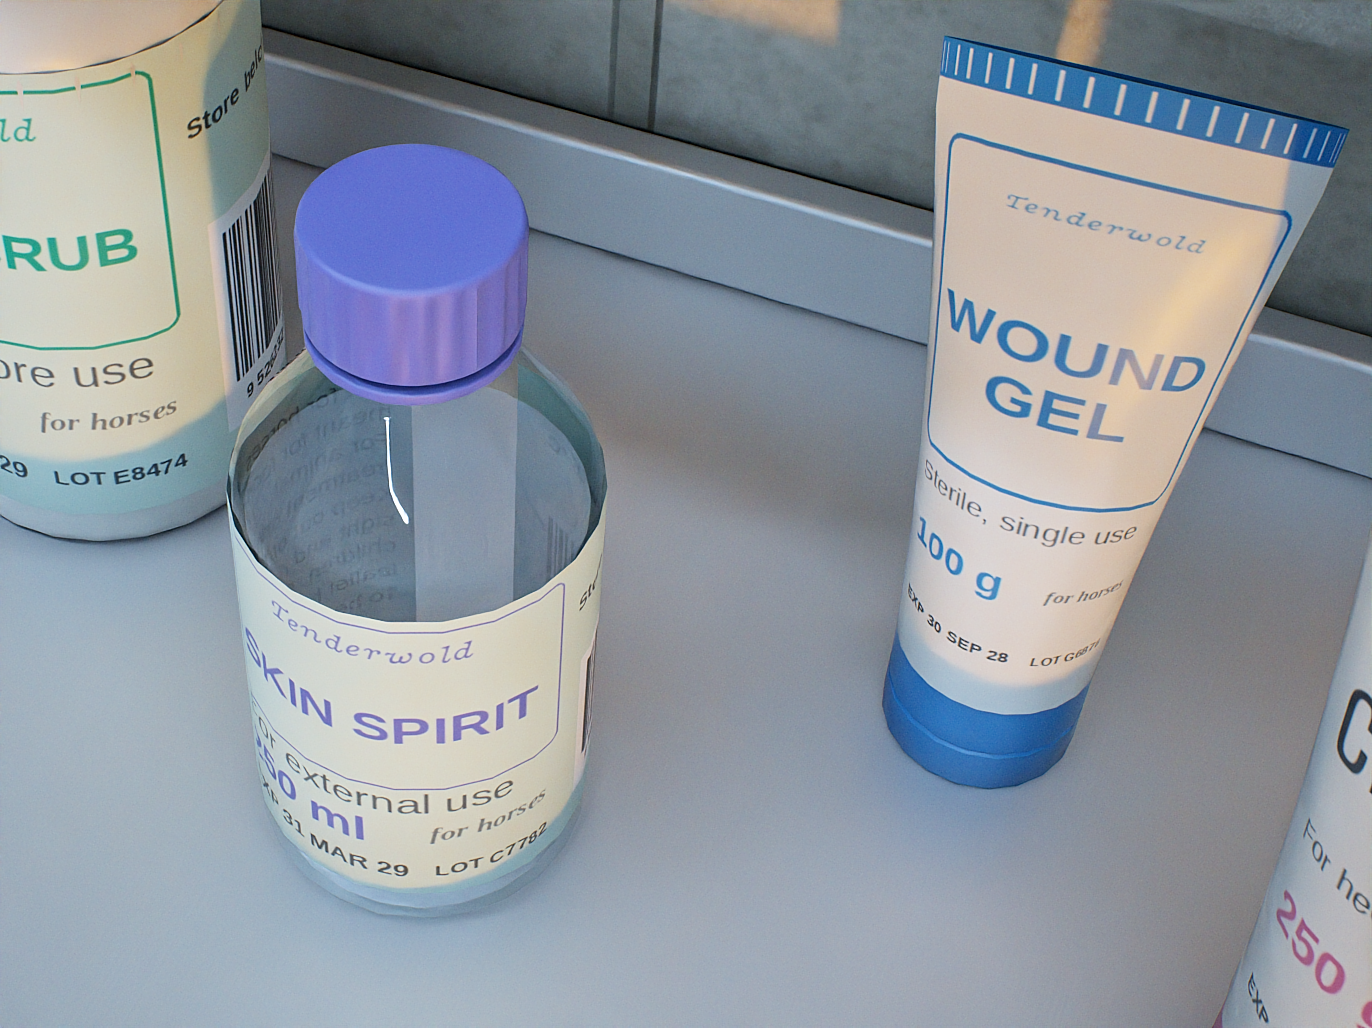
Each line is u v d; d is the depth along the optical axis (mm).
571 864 417
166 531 473
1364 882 316
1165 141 335
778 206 499
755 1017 396
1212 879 414
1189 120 331
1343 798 315
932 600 403
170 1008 397
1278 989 341
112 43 382
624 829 422
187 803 427
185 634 454
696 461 486
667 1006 397
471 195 329
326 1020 396
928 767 429
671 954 404
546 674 367
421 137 529
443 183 331
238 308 441
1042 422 368
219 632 454
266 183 438
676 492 480
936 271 367
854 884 414
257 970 402
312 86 533
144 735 437
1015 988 399
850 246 498
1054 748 424
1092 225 347
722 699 443
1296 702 441
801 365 505
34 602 460
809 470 484
